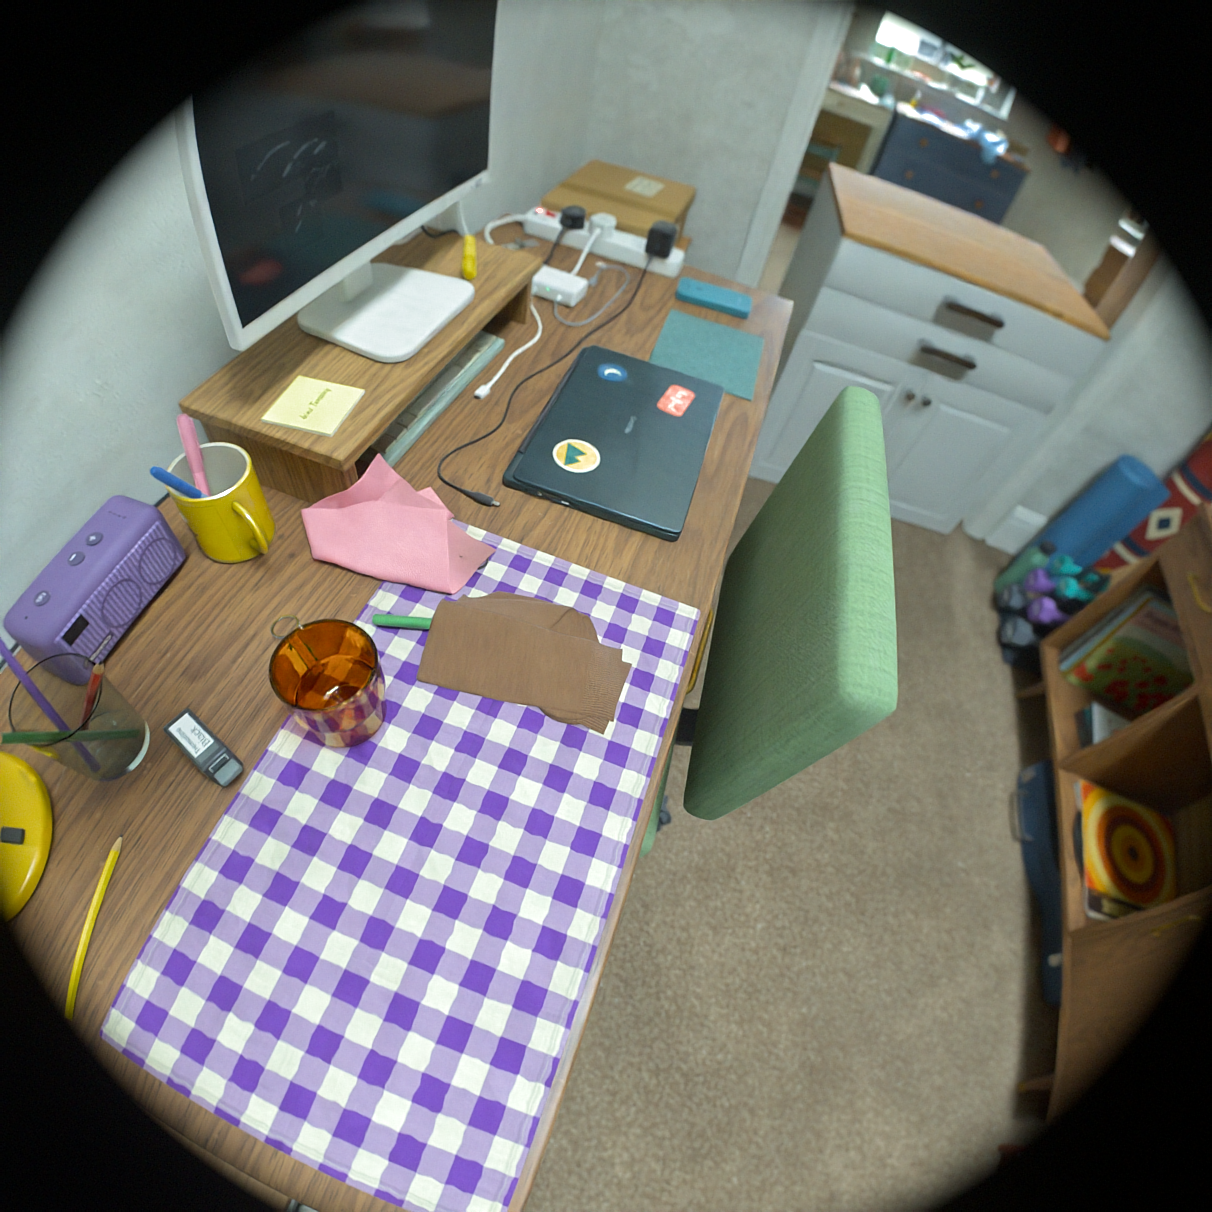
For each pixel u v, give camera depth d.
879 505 0.505
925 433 1.651
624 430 0.749
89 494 0.536
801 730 0.448
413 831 0.460
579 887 0.458
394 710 0.514
